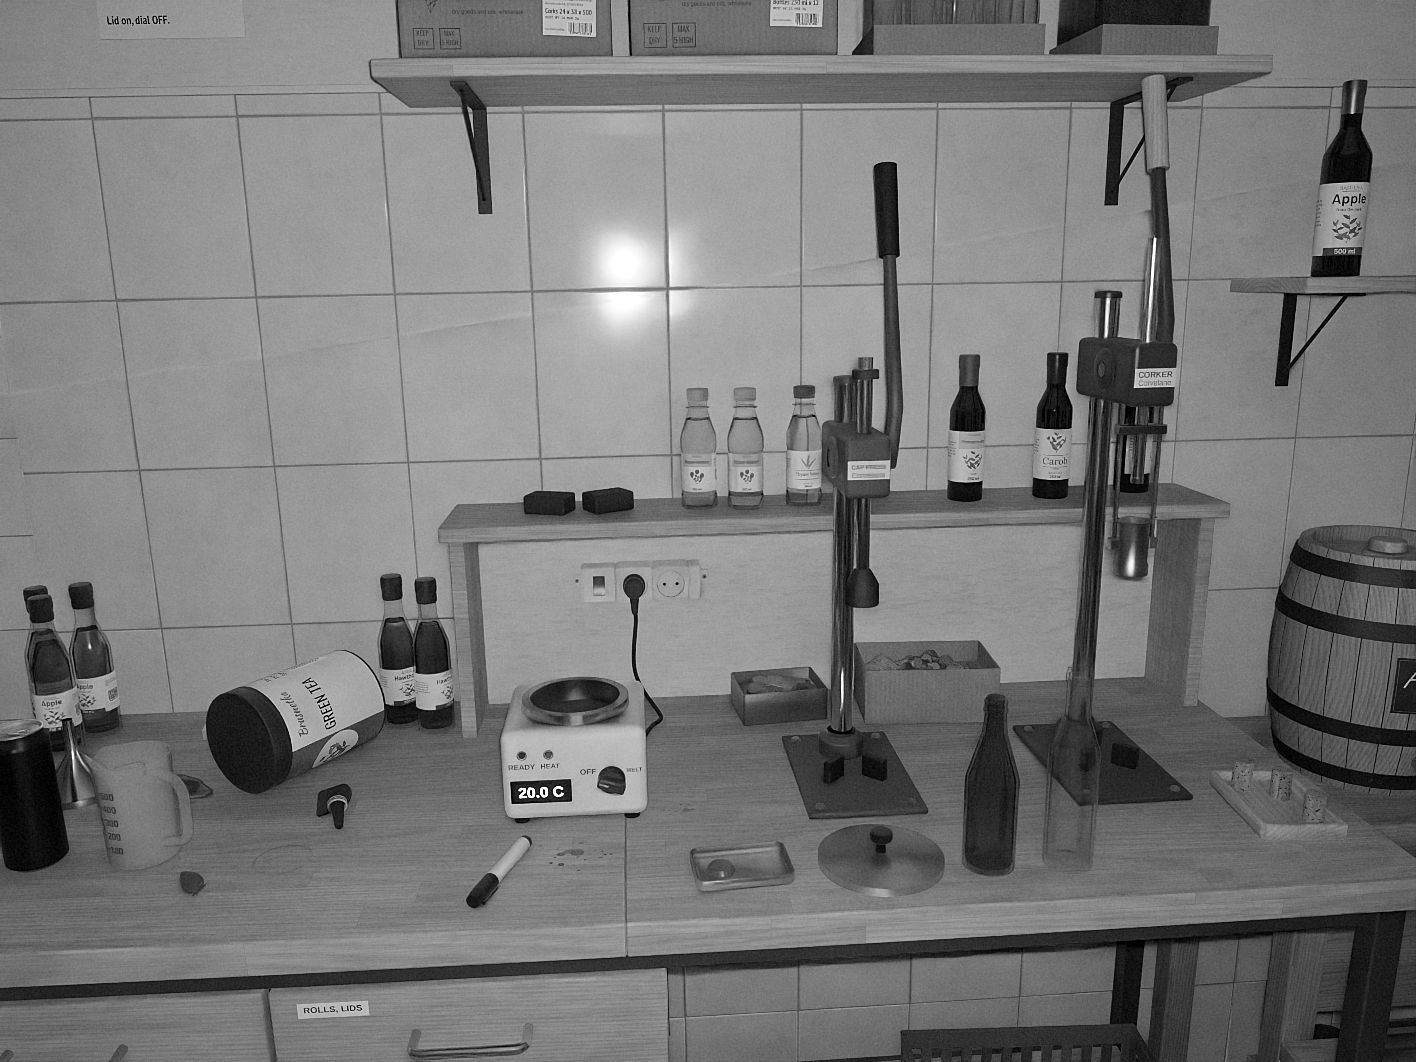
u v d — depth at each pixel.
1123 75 1.378
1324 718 1.521
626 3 1.522
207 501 1.645
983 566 1.707
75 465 1.620
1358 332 1.700
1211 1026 1.986
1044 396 1.585
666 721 1.627
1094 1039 1.648
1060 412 1.570
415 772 1.471
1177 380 1.699
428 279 1.591
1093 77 1.389
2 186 1.524
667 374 1.646
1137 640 1.754
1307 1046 1.493
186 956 1.089
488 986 1.145
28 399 1.593
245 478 1.641
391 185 1.558
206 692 1.714
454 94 1.431
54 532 1.641
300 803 1.387
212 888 1.191
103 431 1.611
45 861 1.227
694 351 1.640
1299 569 1.559
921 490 1.687
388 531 1.674
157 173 1.533
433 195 1.565
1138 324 1.675
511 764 1.296
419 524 1.674
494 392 1.635
